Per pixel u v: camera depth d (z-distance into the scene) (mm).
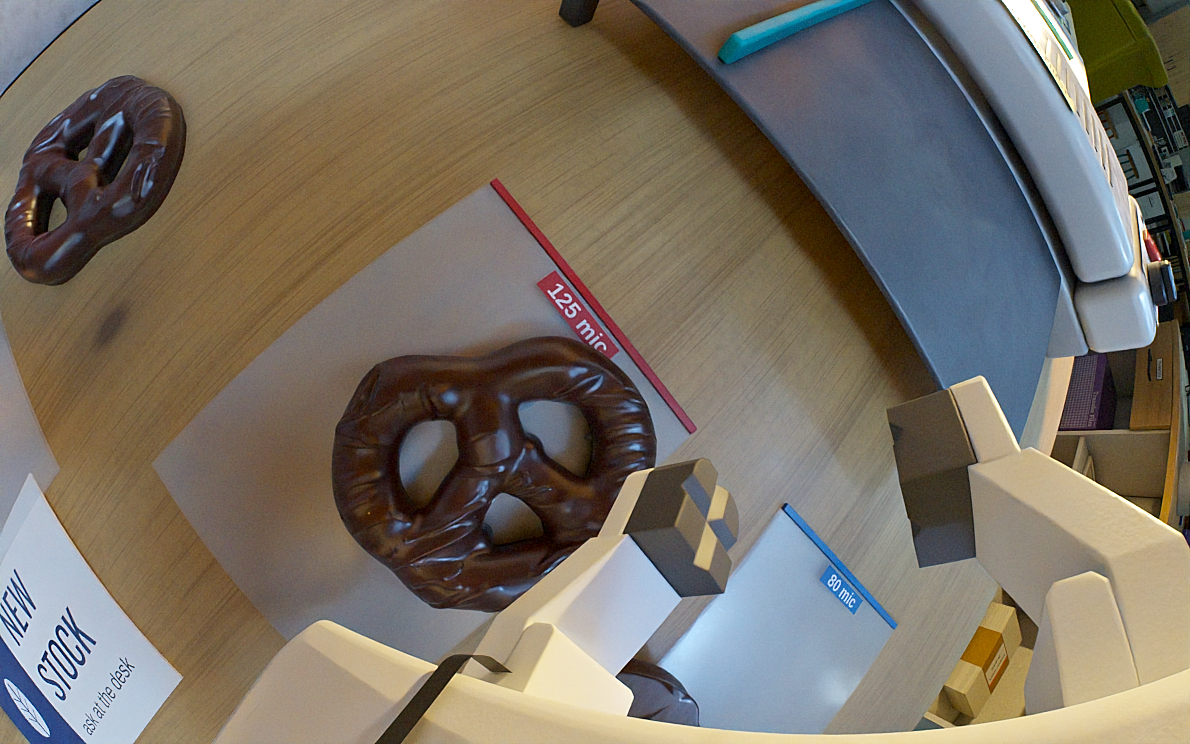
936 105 162
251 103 120
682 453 155
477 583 114
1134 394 827
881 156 140
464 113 143
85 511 92
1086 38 1332
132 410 102
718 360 162
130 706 85
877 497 181
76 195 84
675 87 169
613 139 158
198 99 113
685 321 159
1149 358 798
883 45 155
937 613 192
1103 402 1016
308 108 127
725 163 171
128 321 104
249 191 120
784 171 181
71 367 94
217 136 116
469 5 147
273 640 110
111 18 94
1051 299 182
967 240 153
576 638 61
